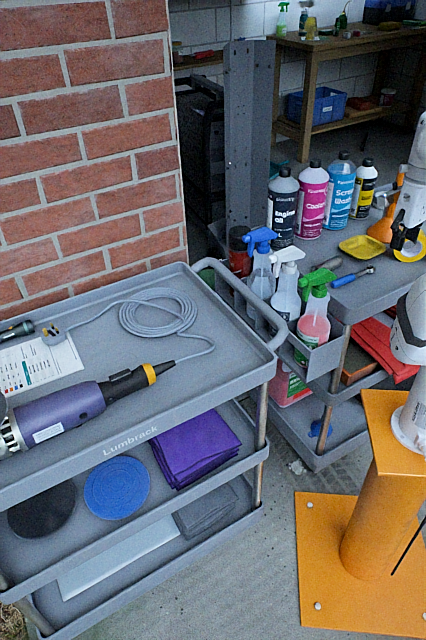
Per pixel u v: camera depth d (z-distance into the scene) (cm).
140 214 115.0
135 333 102.3
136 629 126.6
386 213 129.9
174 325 103.5
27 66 84.5
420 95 410.4
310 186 122.1
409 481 95.8
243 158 239.3
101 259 116.4
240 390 89.8
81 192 103.5
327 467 163.2
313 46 320.8
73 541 98.7
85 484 106.6
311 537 143.1
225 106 210.5
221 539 128.7
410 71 419.0
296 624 126.2
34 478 73.1
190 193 283.1
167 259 127.5
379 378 131.2
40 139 92.9
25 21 80.6
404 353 75.1
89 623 117.3
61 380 93.5
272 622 126.8
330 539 142.4
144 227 117.8
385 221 130.1
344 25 369.4
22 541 99.1
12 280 106.9
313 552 139.6
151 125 103.0
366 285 115.1
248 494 138.5
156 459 110.9
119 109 97.5
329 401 124.9
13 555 96.9
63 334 101.0
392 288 113.7
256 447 112.3
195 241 289.9
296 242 132.5
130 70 94.1
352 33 350.0
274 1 348.7
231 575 136.5
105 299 114.3
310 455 146.6
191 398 88.6
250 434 118.5
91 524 101.5
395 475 87.4
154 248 122.9
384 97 412.2
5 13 78.5
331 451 145.2
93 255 114.5
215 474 109.9
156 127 103.9
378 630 123.3
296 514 148.9
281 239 126.8
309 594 130.7
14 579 93.2
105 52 89.8
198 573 137.3
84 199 105.0
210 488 107.2
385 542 115.2
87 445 81.1
